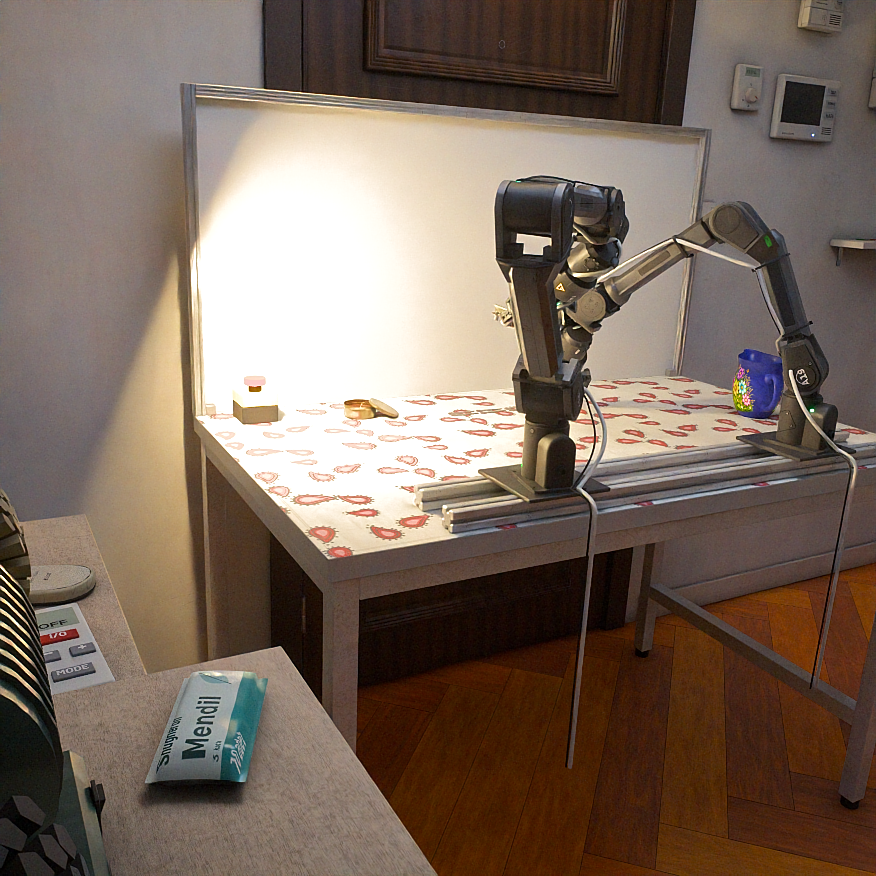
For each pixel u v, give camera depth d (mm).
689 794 1837
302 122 1601
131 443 1734
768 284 1447
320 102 1586
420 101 1826
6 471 1639
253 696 552
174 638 1891
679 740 2016
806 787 1874
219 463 1545
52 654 684
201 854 445
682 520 1336
